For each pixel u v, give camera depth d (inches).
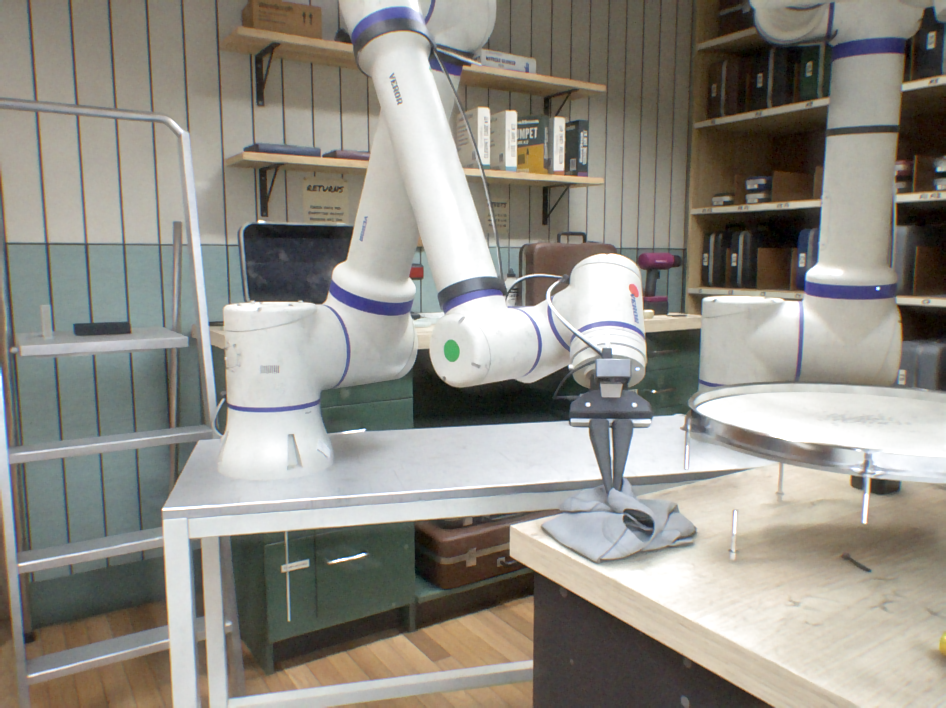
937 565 31.67
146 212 87.54
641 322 39.54
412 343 57.20
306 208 97.66
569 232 102.66
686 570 31.16
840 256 54.85
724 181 136.15
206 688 74.07
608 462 36.11
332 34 97.06
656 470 51.44
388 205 51.04
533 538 34.84
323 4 96.00
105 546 64.76
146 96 86.20
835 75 53.47
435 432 62.52
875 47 51.20
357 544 79.37
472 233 40.55
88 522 87.90
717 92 127.60
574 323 39.94
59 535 86.40
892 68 51.50
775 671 24.17
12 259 80.97
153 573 92.22
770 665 24.32
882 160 52.77
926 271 104.64
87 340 66.39
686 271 134.32
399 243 52.37
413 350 57.41
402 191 50.72
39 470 84.57
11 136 79.67
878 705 21.79
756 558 32.40
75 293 84.57
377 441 59.47
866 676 23.30
